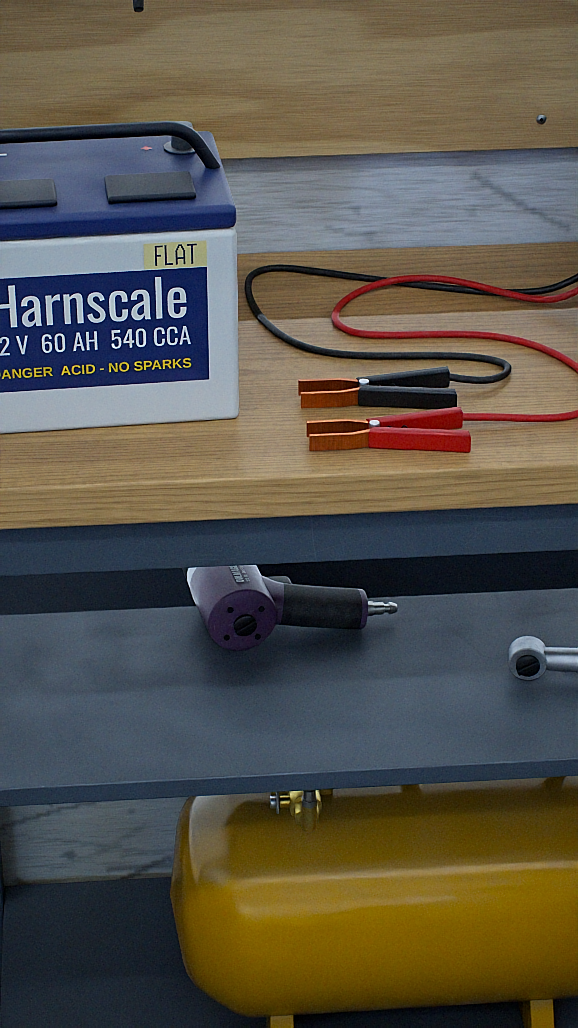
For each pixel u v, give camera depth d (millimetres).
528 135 2189
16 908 2540
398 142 2181
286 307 2128
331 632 2207
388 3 2114
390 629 2212
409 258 2224
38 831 2557
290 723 2077
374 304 2133
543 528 1913
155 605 2249
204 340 1893
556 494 1881
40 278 1846
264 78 2138
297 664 2160
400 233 2246
